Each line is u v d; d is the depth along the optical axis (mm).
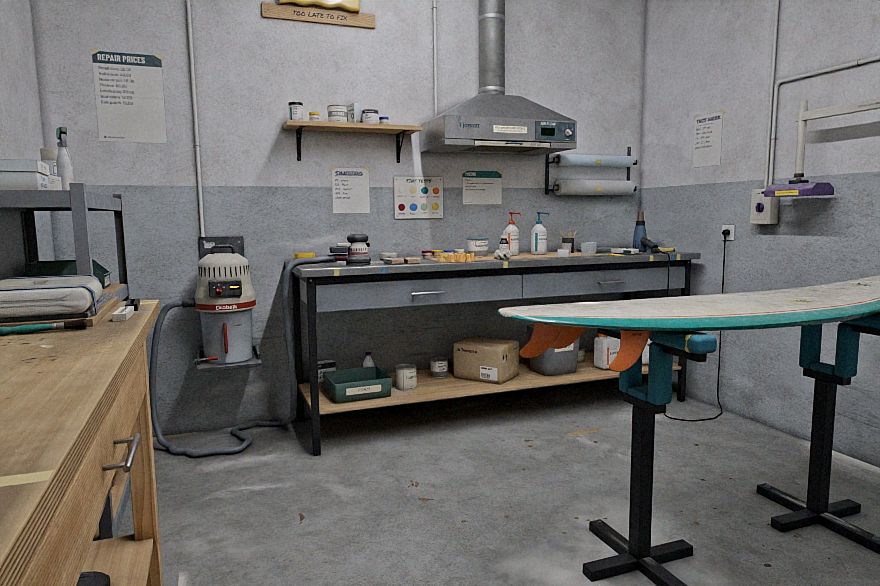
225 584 1882
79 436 666
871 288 2111
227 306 2910
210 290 2862
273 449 2970
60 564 726
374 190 3424
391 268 2864
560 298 3939
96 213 2953
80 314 1326
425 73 3450
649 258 3388
